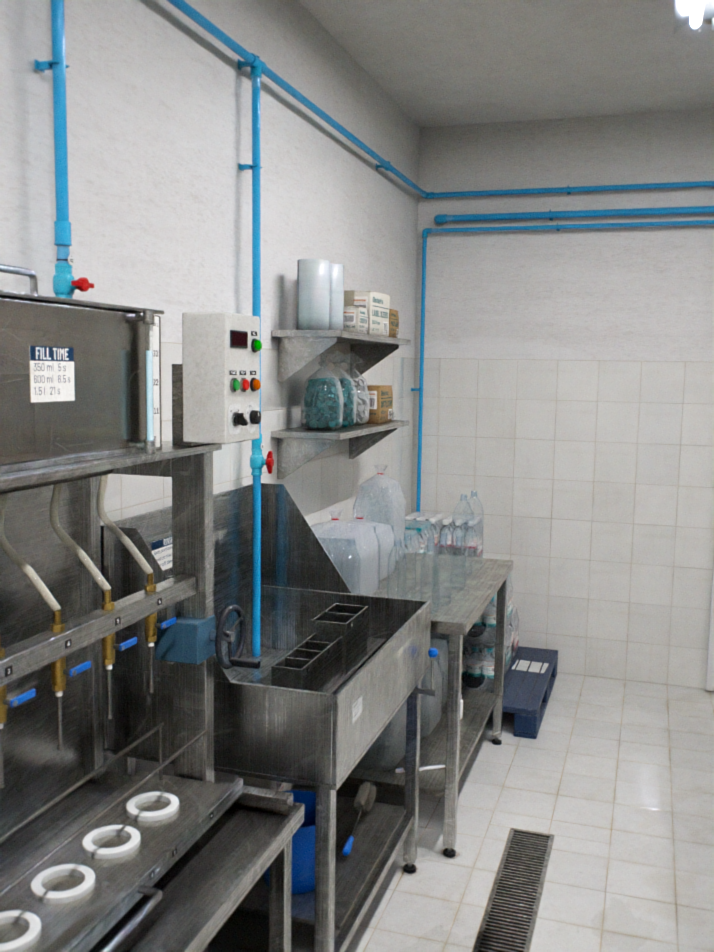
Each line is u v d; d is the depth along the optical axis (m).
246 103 2.846
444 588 3.388
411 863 2.954
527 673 4.496
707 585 4.659
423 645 2.811
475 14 3.301
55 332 1.447
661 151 4.510
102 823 1.815
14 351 1.357
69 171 2.017
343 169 3.736
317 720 2.054
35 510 1.898
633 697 4.575
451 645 2.964
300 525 2.988
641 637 4.785
